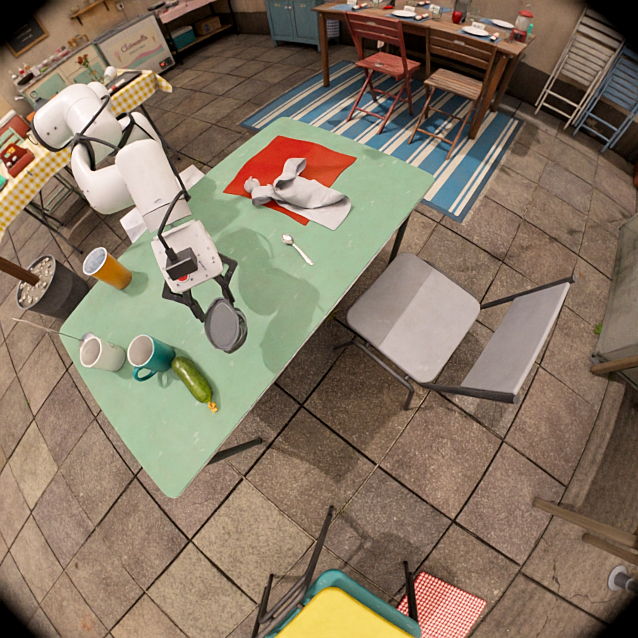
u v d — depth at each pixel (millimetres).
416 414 1197
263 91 2325
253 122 2098
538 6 1248
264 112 2144
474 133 1751
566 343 1220
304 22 2310
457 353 1272
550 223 1486
